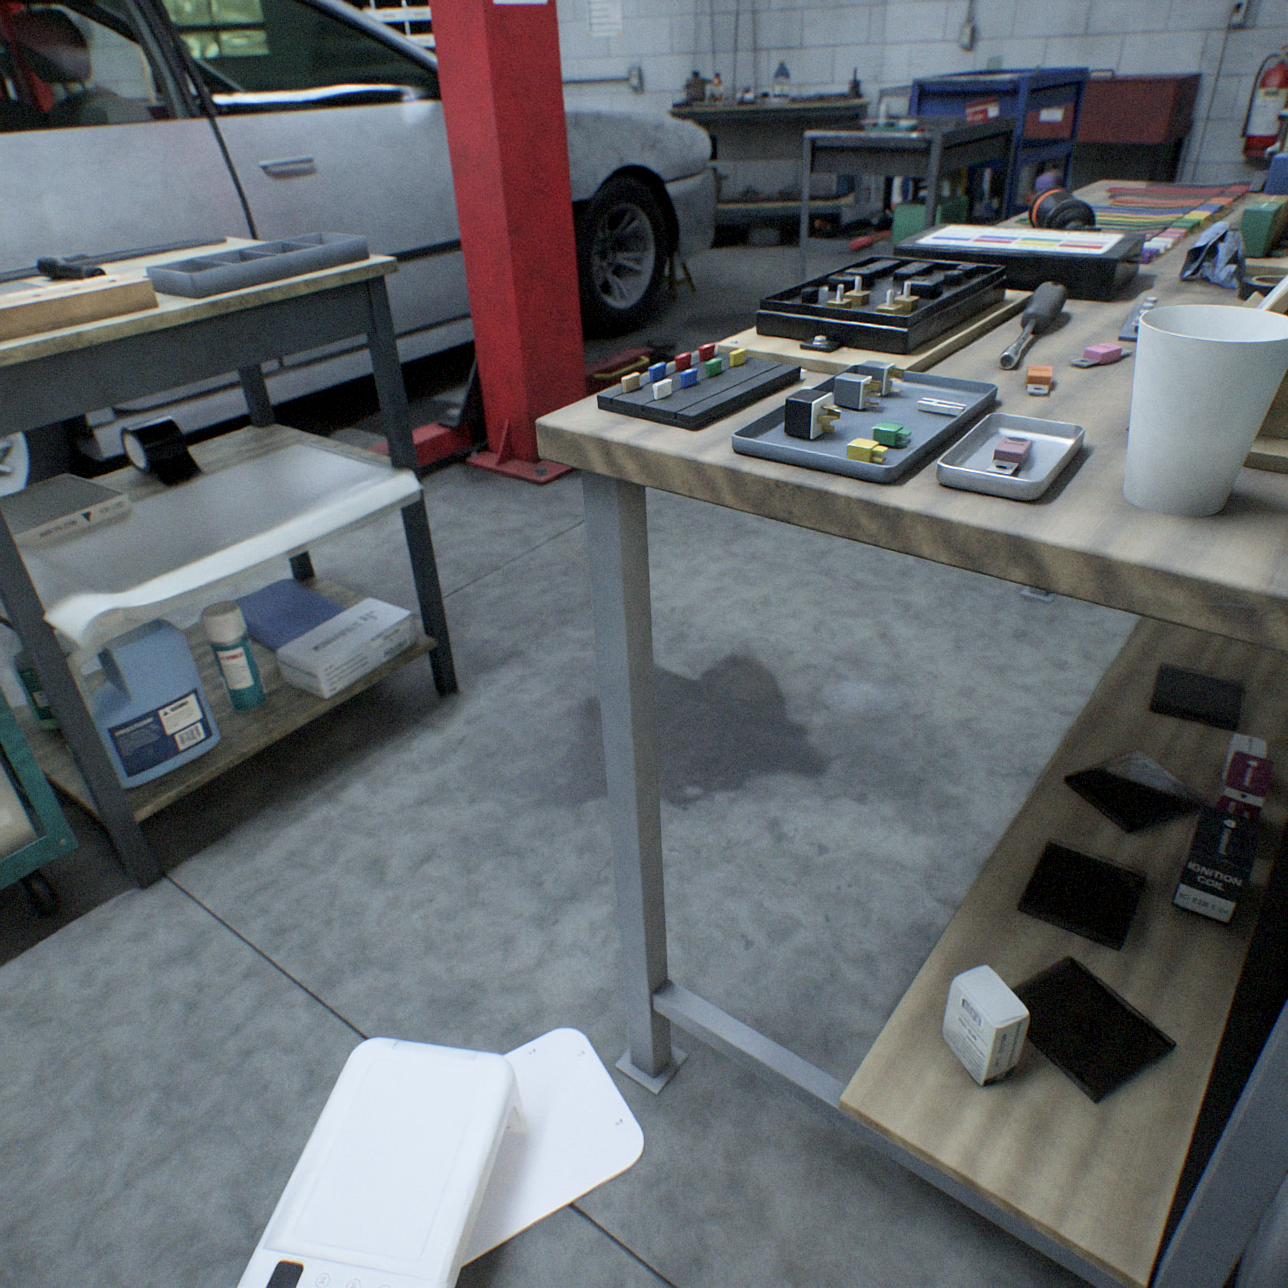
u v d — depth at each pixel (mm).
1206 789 1393
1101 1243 882
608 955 1419
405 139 3216
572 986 1375
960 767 1745
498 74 2515
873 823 1631
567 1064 1265
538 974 1395
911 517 624
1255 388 539
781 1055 1079
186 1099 1250
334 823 1690
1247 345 522
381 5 6115
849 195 6148
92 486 1681
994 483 621
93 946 1476
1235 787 1256
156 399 2804
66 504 1631
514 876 1563
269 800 1750
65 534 1568
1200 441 560
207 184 2739
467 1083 1131
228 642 1671
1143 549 557
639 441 744
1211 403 546
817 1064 1254
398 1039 1313
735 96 6153
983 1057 996
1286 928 1408
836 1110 1026
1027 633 2119
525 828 1658
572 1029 1309
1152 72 5144
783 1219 1092
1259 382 536
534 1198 1119
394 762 1828
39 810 1419
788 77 5880
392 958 1431
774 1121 1191
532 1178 1139
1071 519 595
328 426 3520
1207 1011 1082
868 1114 997
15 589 1282
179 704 1577
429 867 1588
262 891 1558
